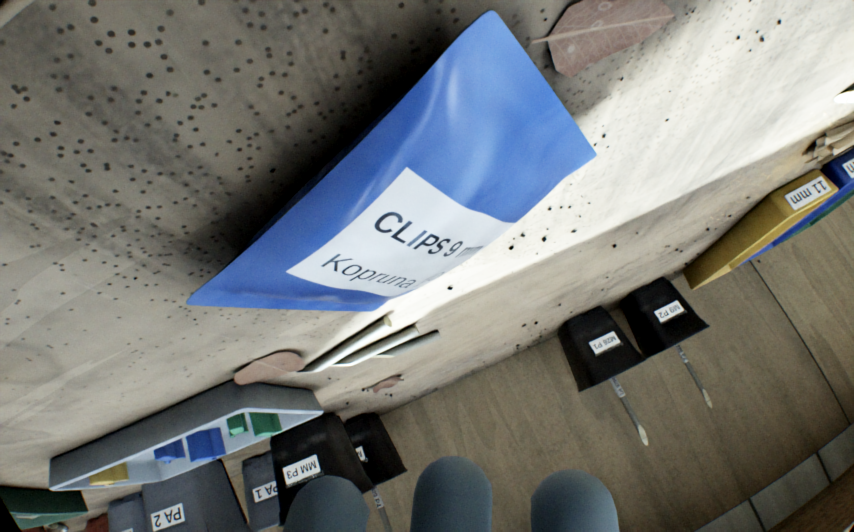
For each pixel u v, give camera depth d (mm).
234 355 222
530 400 692
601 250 340
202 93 88
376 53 98
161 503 388
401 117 94
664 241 413
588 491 105
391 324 265
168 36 74
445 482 121
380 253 121
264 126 103
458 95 93
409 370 454
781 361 660
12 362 140
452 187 110
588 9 107
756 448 617
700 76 164
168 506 386
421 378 533
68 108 76
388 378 446
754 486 596
